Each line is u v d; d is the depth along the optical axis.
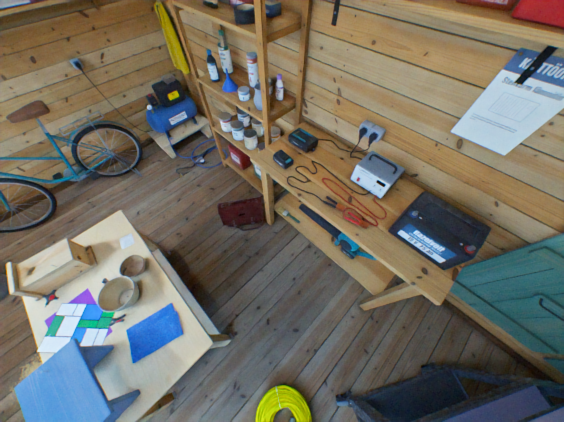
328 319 1.562
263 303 1.630
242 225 1.996
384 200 1.091
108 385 0.865
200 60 1.970
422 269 0.900
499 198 0.906
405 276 0.886
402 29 0.795
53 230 2.012
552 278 0.907
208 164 2.428
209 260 1.821
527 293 1.036
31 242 1.950
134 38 1.947
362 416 1.043
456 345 1.459
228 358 1.449
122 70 2.023
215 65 1.432
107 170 2.412
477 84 0.741
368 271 1.494
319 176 1.187
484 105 0.759
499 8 0.542
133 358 0.894
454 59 0.744
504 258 1.006
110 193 2.235
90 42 1.767
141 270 1.050
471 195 0.981
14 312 1.634
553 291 0.939
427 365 1.350
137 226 2.015
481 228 0.798
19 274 0.979
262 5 0.812
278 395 1.301
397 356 1.434
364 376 1.381
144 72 2.154
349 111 1.170
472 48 0.697
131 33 1.909
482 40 0.671
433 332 1.503
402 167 1.036
